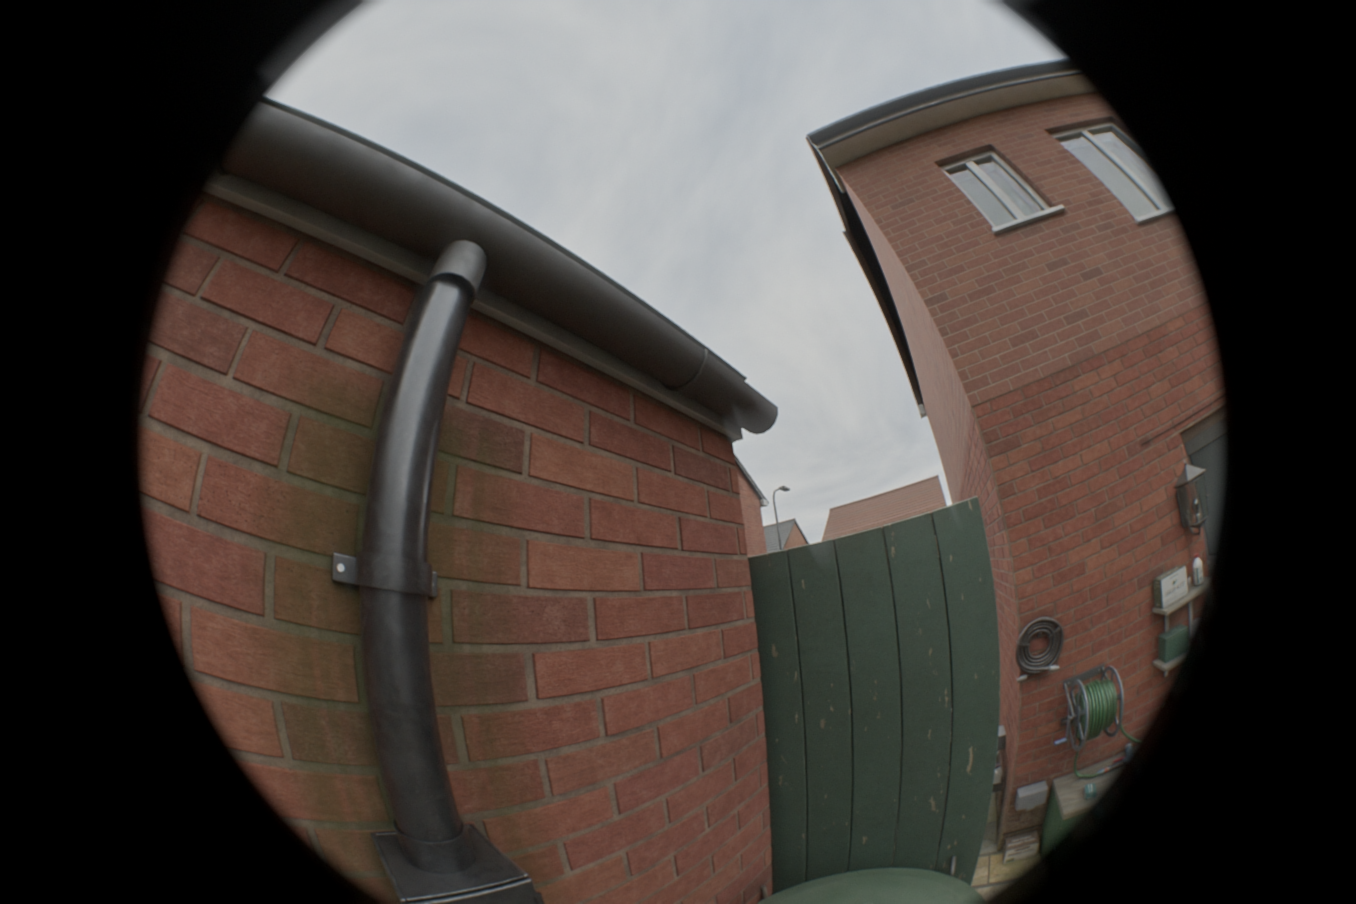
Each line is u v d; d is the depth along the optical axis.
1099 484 1.078
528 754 0.342
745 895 0.436
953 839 0.357
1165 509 0.718
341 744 0.177
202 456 0.144
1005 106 1.475
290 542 0.221
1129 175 0.771
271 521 0.207
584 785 0.371
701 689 0.621
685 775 0.506
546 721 0.382
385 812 0.166
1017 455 1.452
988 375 1.632
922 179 2.055
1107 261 1.058
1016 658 1.133
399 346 0.382
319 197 0.228
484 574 0.402
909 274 2.049
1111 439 1.054
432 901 0.082
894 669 0.643
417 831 0.140
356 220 0.287
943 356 2.070
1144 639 0.624
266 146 0.125
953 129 1.876
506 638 0.393
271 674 0.149
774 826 0.625
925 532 0.699
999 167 1.708
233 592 0.145
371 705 0.188
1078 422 1.222
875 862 0.433
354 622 0.254
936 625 0.623
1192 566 0.486
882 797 0.524
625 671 0.511
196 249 0.112
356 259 0.337
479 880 0.132
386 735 0.178
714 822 0.498
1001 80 1.294
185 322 0.118
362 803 0.152
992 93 1.416
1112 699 0.547
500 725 0.333
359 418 0.322
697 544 0.752
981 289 1.710
